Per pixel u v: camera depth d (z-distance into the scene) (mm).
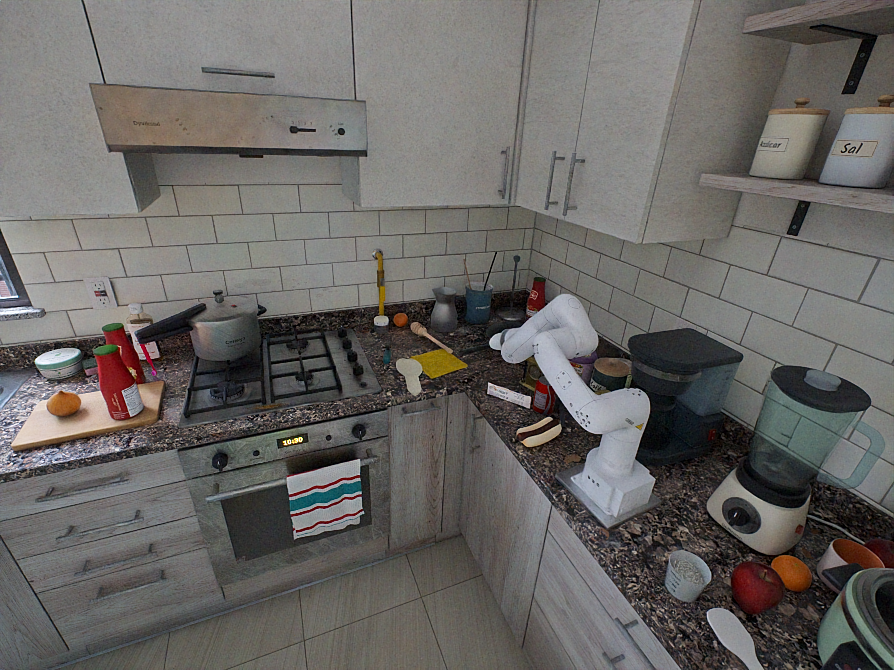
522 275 2131
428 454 1591
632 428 927
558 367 942
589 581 1009
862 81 884
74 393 1219
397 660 1508
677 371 1014
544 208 1316
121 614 1375
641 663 879
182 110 984
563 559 1101
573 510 994
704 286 1271
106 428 1163
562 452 1174
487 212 1913
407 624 1618
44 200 1065
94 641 1379
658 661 833
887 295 893
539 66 1316
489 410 1336
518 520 1308
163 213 1455
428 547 1918
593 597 1002
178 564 1376
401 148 1334
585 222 1218
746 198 1127
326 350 1634
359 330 1818
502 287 2116
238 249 1591
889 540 923
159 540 1313
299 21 1107
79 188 1081
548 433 1185
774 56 977
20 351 1445
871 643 619
